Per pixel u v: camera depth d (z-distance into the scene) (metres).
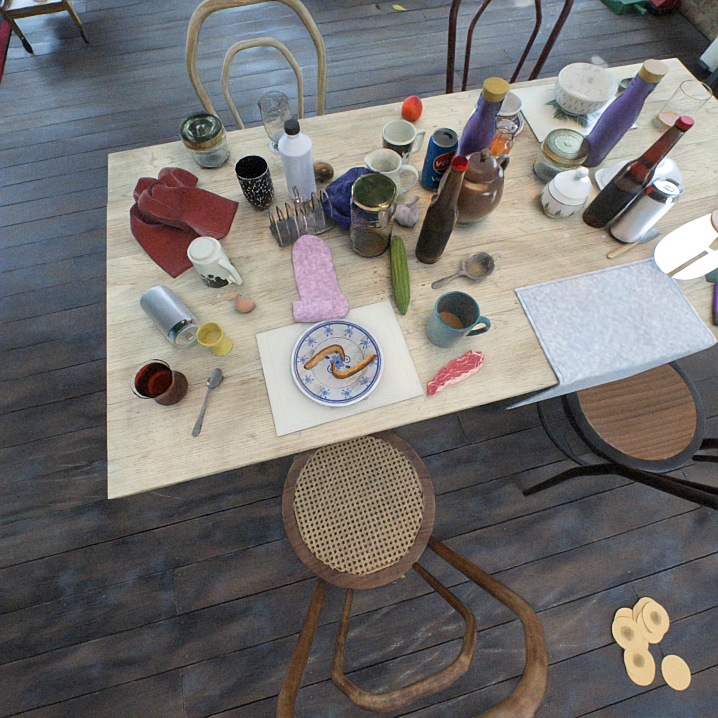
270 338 0.673
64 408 1.394
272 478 1.300
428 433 1.359
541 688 0.396
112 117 2.004
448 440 1.349
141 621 1.140
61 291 1.588
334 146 0.863
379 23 2.331
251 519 1.250
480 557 1.206
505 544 1.220
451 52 1.184
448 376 0.639
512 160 0.846
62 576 1.185
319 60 1.026
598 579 1.181
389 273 0.730
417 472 0.872
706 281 0.724
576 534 1.231
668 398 0.943
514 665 1.097
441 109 0.912
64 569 1.193
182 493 1.281
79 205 1.769
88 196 1.790
